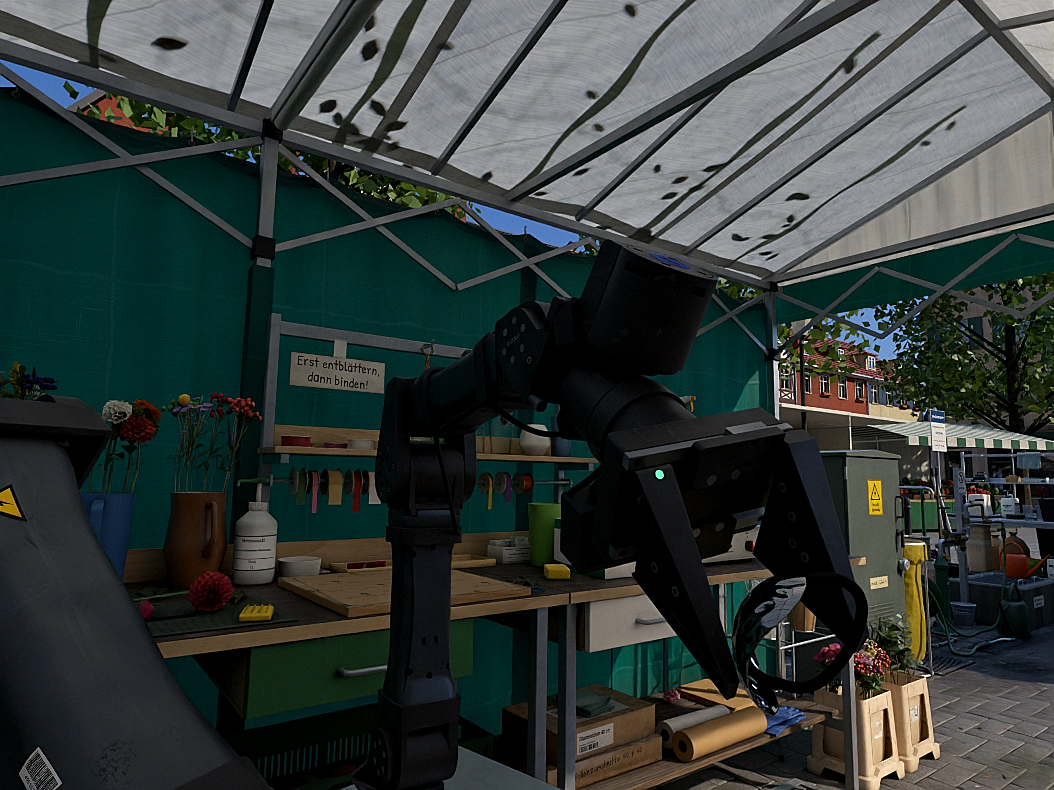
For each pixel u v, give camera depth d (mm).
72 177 1896
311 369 2003
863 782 2533
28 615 217
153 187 2021
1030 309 2834
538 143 2591
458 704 626
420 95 2286
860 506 3695
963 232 3067
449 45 2120
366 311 2443
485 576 1908
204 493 1657
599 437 379
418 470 629
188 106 2039
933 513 15652
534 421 2857
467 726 1795
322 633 1291
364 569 1874
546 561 2126
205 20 1922
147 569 1729
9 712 201
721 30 2259
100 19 1861
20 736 198
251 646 1212
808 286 3872
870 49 2446
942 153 3138
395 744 602
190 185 2073
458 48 2142
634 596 1816
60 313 1846
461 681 2509
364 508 2361
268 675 1235
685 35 2238
